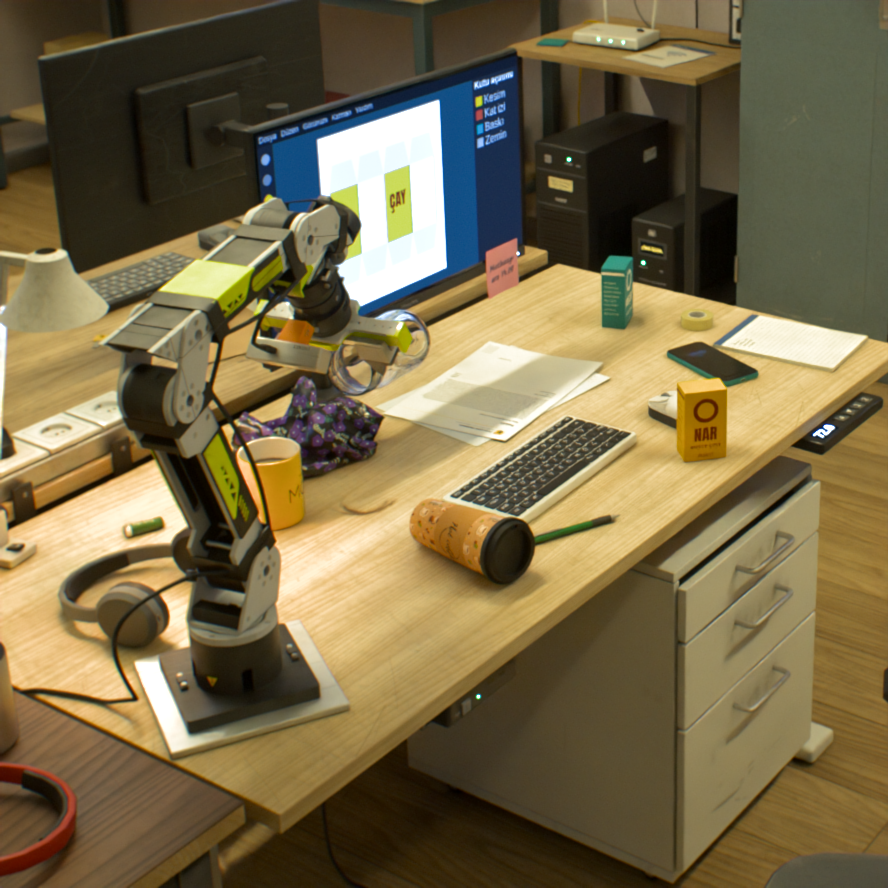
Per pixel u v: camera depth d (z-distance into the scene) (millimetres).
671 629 2422
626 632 2471
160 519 2209
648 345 2792
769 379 2672
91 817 1650
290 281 1829
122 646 1960
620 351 2768
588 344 2794
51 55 2400
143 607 1926
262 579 1836
